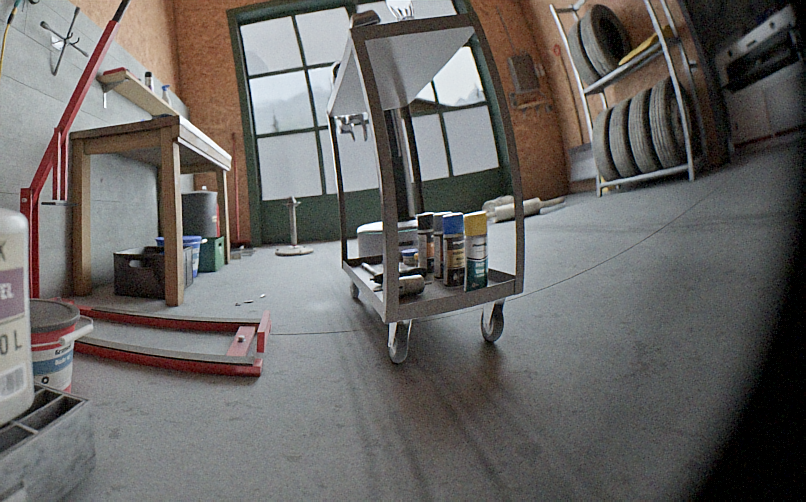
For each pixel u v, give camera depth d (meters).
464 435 0.184
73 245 1.607
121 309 1.296
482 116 2.435
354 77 0.877
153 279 1.482
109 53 2.277
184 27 4.228
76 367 0.730
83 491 0.285
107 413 0.512
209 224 2.653
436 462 0.169
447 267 0.579
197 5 4.209
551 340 0.224
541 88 1.878
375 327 0.731
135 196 2.340
